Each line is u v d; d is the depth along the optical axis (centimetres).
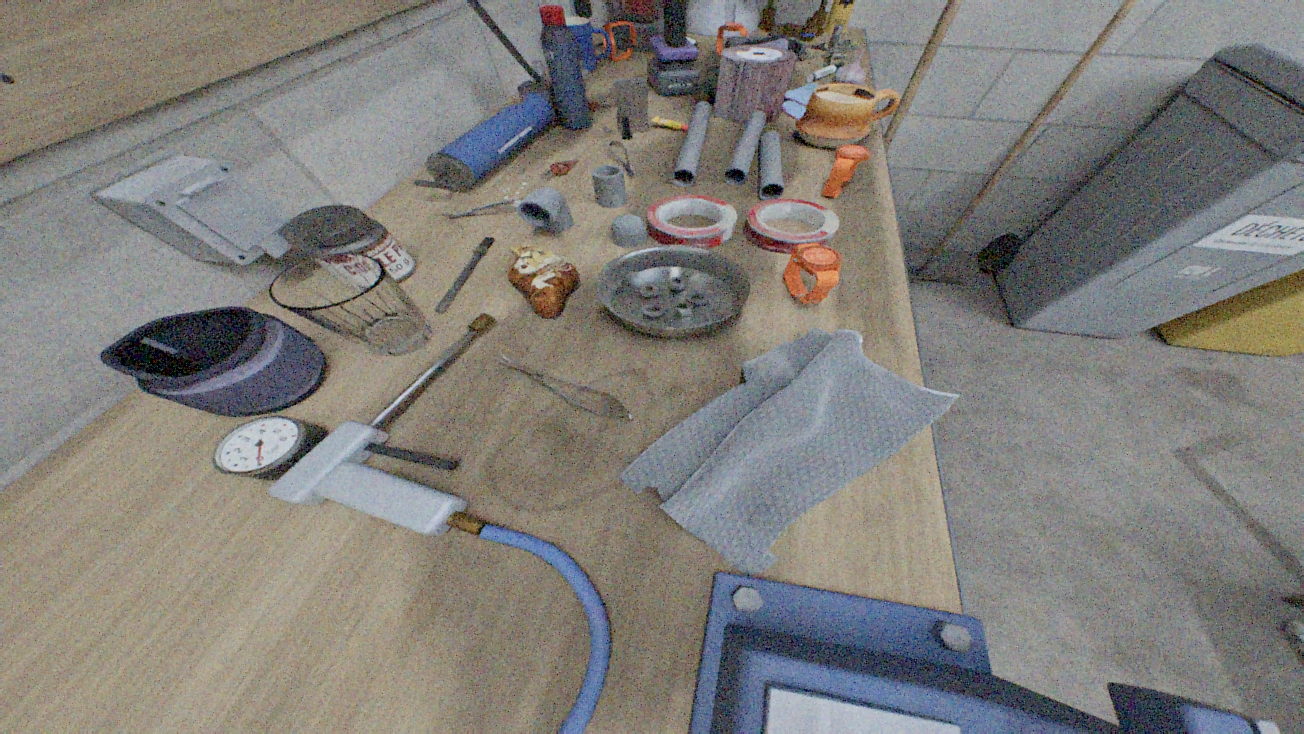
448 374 36.4
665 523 28.5
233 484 30.1
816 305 42.1
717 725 19.5
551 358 37.6
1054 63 115.0
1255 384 138.7
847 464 30.4
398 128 55.2
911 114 133.5
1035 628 95.0
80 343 32.0
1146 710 14.0
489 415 33.8
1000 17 107.8
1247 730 12.7
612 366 37.1
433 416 33.7
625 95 61.6
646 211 52.9
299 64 42.1
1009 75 119.3
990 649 92.5
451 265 45.9
